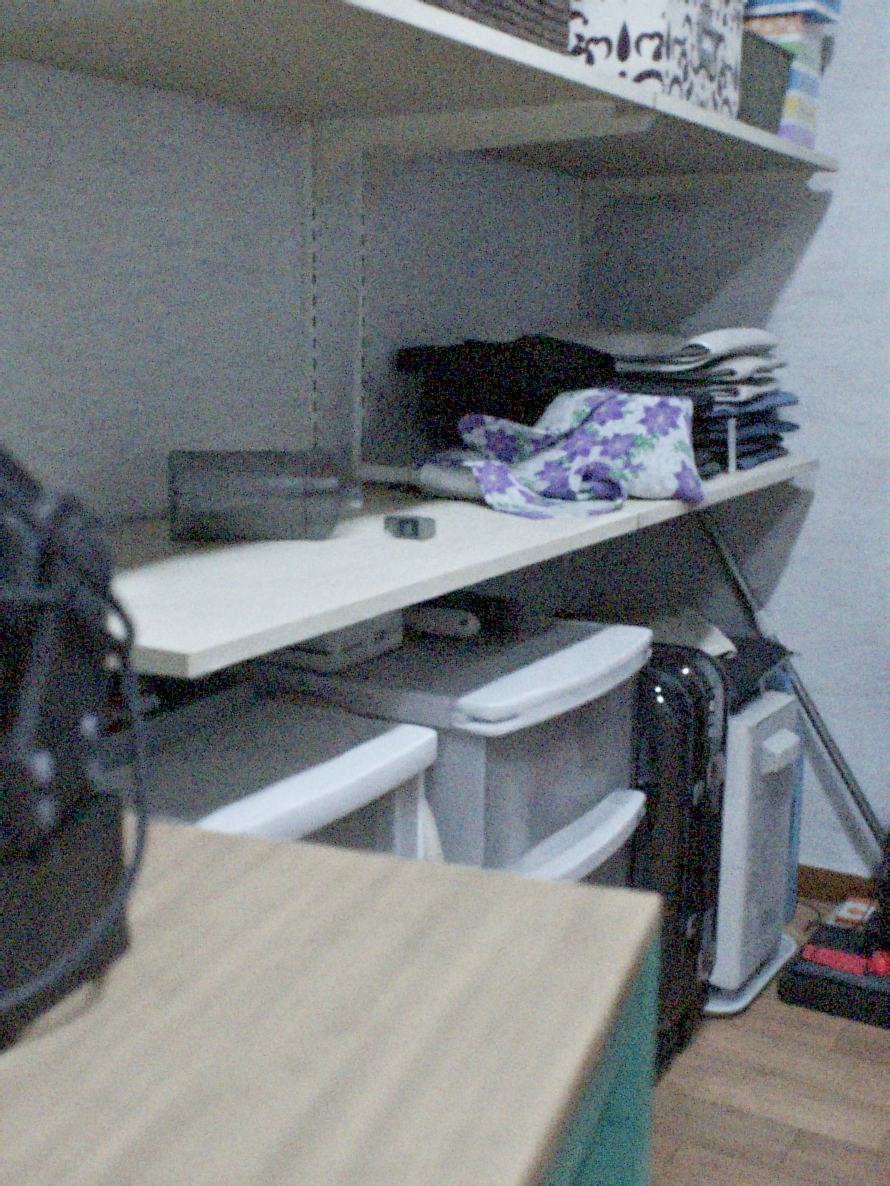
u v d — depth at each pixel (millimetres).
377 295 1876
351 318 1828
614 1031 550
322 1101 459
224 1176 419
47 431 1388
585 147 1923
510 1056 488
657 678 1762
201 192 1548
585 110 1519
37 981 492
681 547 2498
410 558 1311
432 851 1386
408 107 1562
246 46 1207
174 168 1507
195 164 1535
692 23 1656
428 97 1486
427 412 1896
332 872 646
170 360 1533
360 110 1591
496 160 2120
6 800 486
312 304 1731
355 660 1516
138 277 1476
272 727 1301
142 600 1110
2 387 1332
